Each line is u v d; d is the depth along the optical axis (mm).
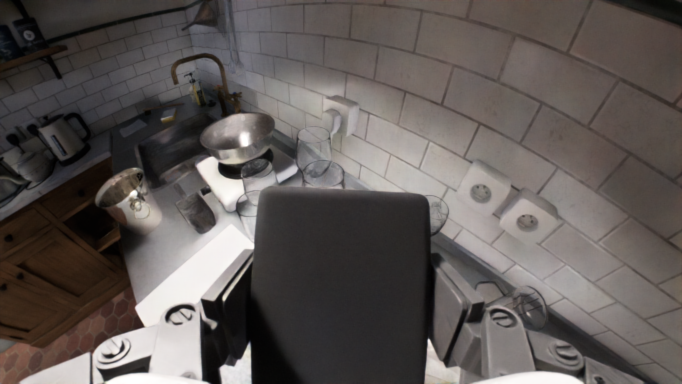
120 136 798
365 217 80
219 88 817
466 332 54
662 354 159
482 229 399
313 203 79
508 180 303
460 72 286
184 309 50
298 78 554
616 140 163
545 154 249
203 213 508
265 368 62
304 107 603
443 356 61
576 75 171
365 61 394
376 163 526
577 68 166
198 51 968
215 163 567
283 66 568
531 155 267
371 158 529
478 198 352
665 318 152
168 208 513
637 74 118
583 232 242
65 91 594
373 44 362
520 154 280
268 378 61
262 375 61
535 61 201
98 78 696
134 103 918
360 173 589
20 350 562
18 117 464
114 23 620
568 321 301
